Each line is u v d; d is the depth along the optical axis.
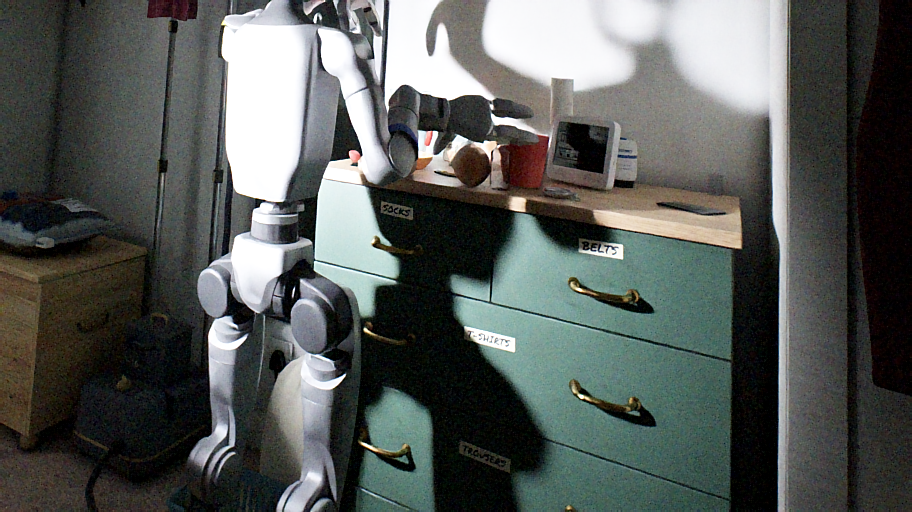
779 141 1.177
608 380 1.205
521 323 1.290
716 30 1.582
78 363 2.114
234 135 1.281
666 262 1.178
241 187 1.265
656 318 1.176
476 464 1.307
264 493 1.721
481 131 1.274
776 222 1.230
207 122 2.322
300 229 2.079
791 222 0.995
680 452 1.140
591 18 1.725
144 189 2.438
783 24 1.115
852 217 0.966
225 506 1.296
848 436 0.945
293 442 1.785
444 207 1.388
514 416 1.279
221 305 1.297
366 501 1.411
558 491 1.229
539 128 1.763
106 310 2.207
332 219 1.516
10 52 2.537
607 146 1.455
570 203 1.279
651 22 1.654
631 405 1.162
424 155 1.657
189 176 2.339
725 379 1.118
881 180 0.895
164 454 1.917
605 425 1.201
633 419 1.180
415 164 1.473
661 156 1.614
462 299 1.351
